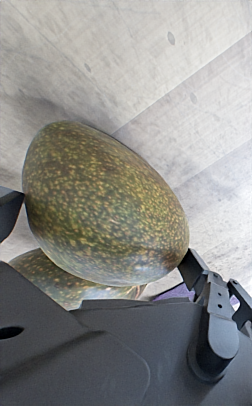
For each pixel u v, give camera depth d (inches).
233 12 2.61
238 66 3.10
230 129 3.87
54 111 2.70
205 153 4.07
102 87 2.70
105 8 2.20
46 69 2.38
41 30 2.15
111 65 2.57
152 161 3.78
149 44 2.55
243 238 7.49
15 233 3.87
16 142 2.81
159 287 8.03
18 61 2.26
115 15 2.26
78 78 2.54
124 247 2.35
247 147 4.35
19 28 2.09
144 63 2.67
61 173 1.97
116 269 2.48
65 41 2.27
